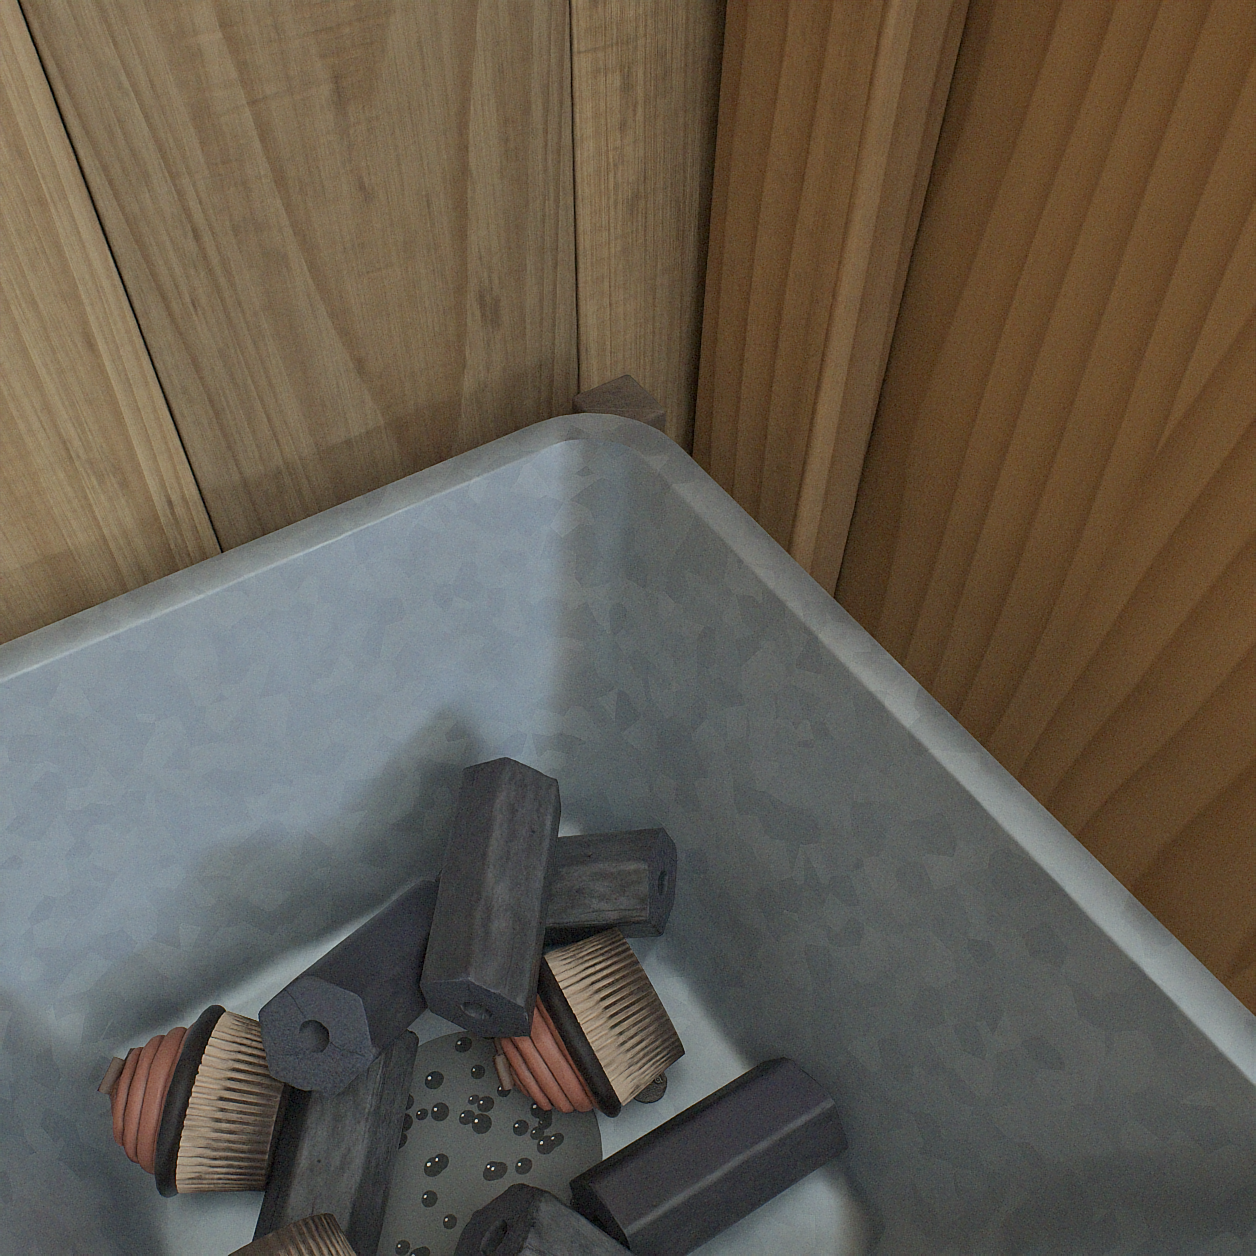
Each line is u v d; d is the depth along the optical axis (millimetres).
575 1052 414
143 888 451
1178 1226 327
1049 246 415
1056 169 399
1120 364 411
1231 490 394
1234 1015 327
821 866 427
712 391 578
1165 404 402
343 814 485
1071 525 464
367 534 445
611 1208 401
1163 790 484
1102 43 365
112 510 459
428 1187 441
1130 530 439
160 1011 475
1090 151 385
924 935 395
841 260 454
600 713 515
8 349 394
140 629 414
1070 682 504
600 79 453
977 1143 390
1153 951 339
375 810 493
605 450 477
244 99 382
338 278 446
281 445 484
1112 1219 347
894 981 408
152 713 428
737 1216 413
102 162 371
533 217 478
